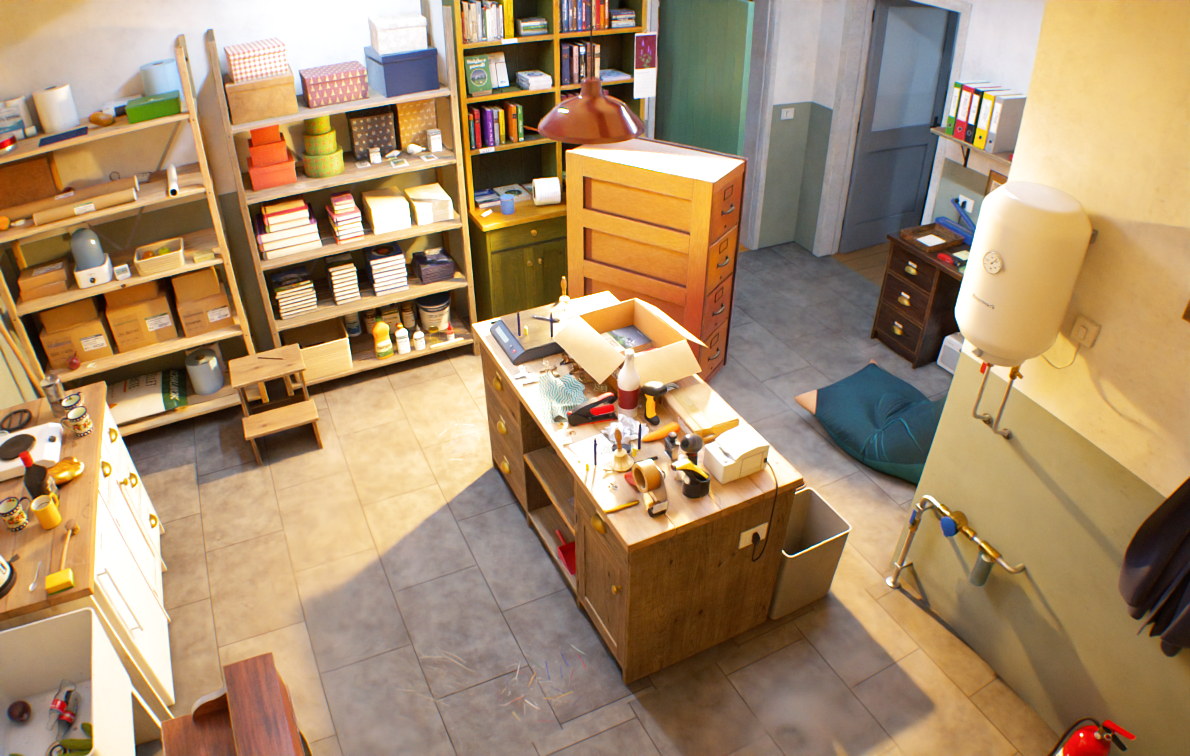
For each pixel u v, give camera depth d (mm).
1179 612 1930
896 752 2609
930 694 2807
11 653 2019
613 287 4353
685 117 4710
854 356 4805
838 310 5285
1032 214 1945
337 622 3123
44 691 2135
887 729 2693
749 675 2926
